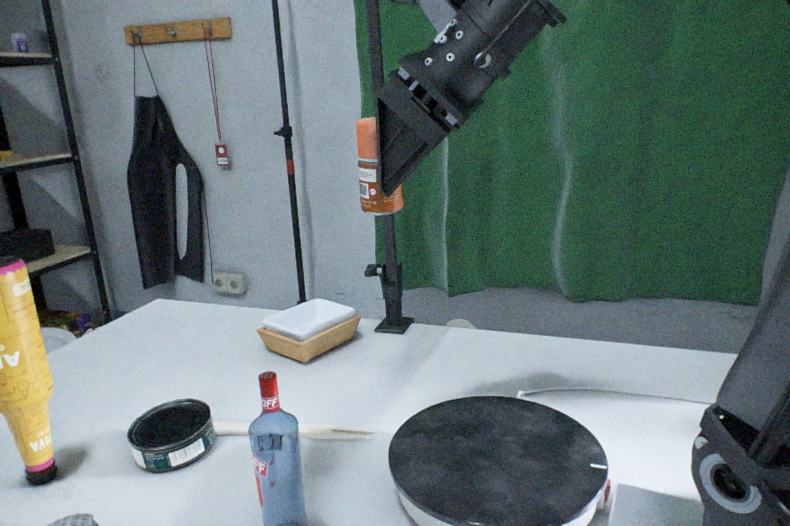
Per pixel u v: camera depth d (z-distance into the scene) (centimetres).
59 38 254.4
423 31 177.6
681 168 162.9
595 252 171.4
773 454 33.2
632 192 167.4
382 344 87.8
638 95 158.5
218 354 86.9
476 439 56.9
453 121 48.5
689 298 172.6
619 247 170.3
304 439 65.1
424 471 52.6
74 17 248.8
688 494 54.1
